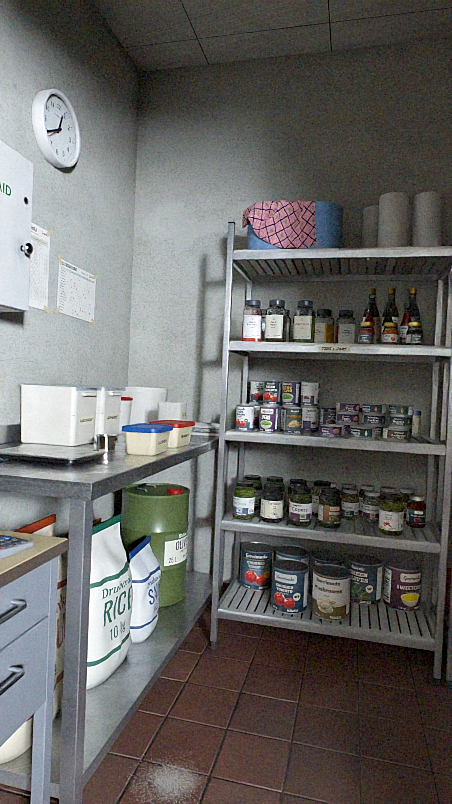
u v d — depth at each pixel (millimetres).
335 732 1648
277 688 1876
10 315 1753
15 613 907
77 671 1169
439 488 2313
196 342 2604
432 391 2315
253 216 2081
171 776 1431
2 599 927
